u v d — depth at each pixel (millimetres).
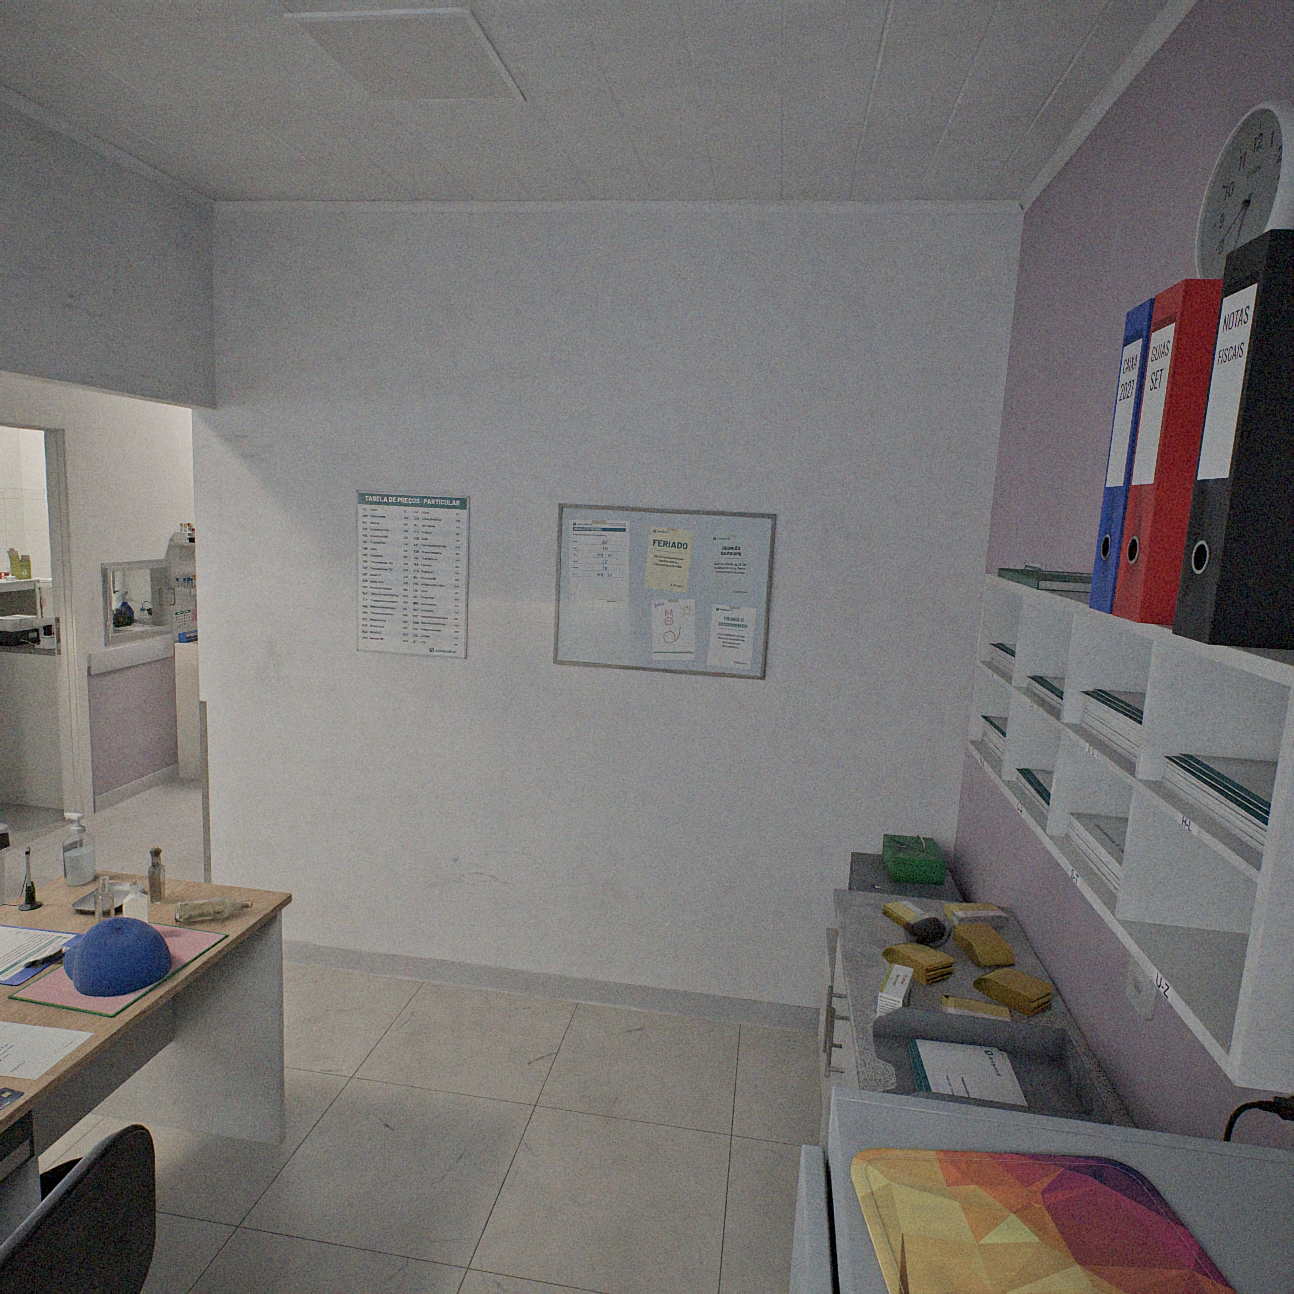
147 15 1864
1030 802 1362
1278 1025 699
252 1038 2469
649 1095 2801
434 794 3285
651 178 2646
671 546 3001
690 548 2993
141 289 2789
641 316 2919
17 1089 1587
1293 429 745
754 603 2987
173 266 2924
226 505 3244
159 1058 2528
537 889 3277
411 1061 2910
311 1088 2754
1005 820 2419
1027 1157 616
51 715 4881
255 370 3151
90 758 4842
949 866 3028
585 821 3209
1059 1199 579
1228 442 768
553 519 3064
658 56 1927
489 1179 2423
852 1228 550
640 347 2934
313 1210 2289
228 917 2257
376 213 3003
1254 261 747
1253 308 743
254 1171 2409
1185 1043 1348
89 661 4801
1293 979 692
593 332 2950
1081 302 2098
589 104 2176
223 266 3113
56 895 2329
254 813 3414
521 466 3054
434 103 2190
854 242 2785
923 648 2935
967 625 2903
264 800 3399
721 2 1710
